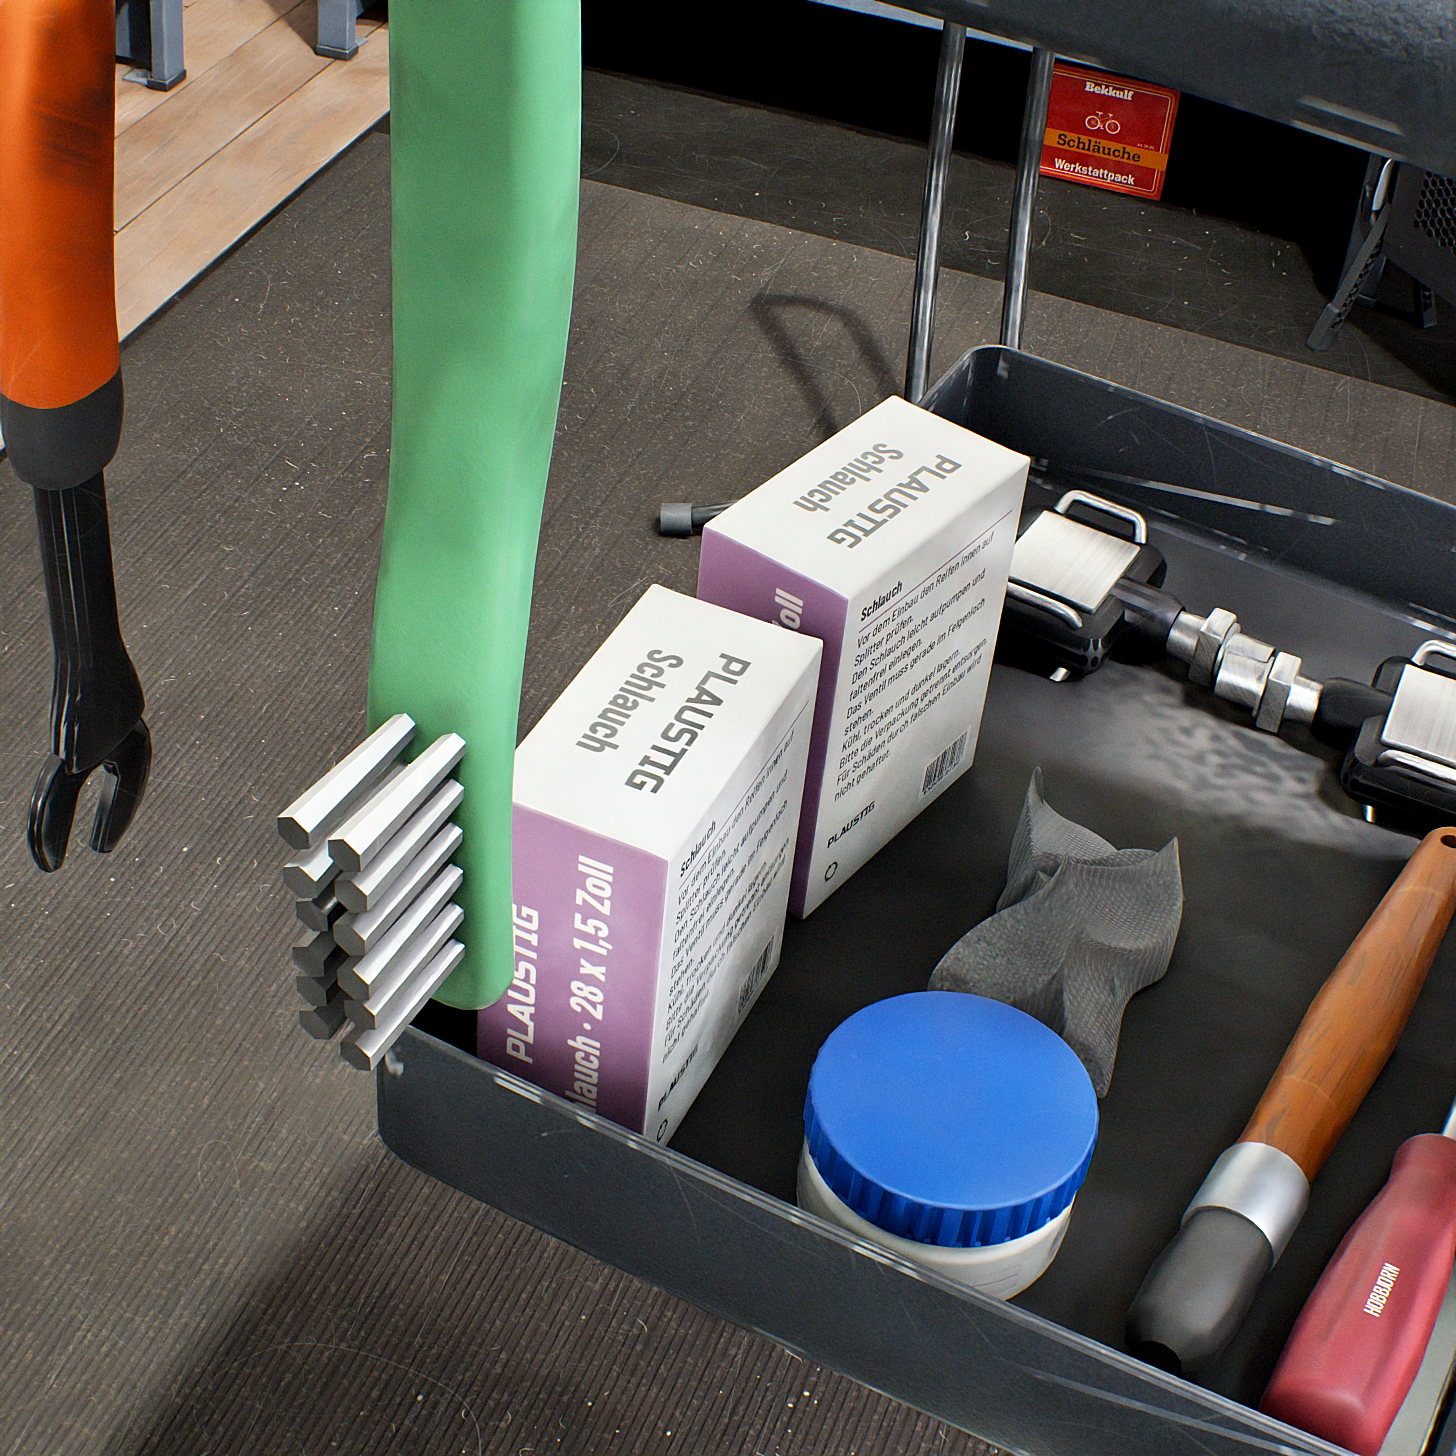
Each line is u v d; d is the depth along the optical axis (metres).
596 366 2.091
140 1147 1.373
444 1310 1.304
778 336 2.158
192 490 1.896
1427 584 0.745
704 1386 1.279
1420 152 0.275
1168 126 2.407
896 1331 0.496
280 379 2.035
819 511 0.584
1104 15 0.285
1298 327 2.275
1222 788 0.680
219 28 2.621
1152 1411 0.471
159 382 2.018
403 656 0.347
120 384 0.511
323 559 1.837
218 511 1.876
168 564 1.816
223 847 1.578
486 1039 0.540
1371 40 0.270
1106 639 0.703
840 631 0.563
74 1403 1.229
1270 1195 0.532
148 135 2.396
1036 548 0.726
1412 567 0.745
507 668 0.344
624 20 2.713
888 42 2.726
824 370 2.118
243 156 2.372
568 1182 0.523
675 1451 1.244
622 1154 0.508
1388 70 0.271
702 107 2.539
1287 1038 0.604
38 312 0.480
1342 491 0.743
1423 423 2.148
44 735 1.649
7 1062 1.413
